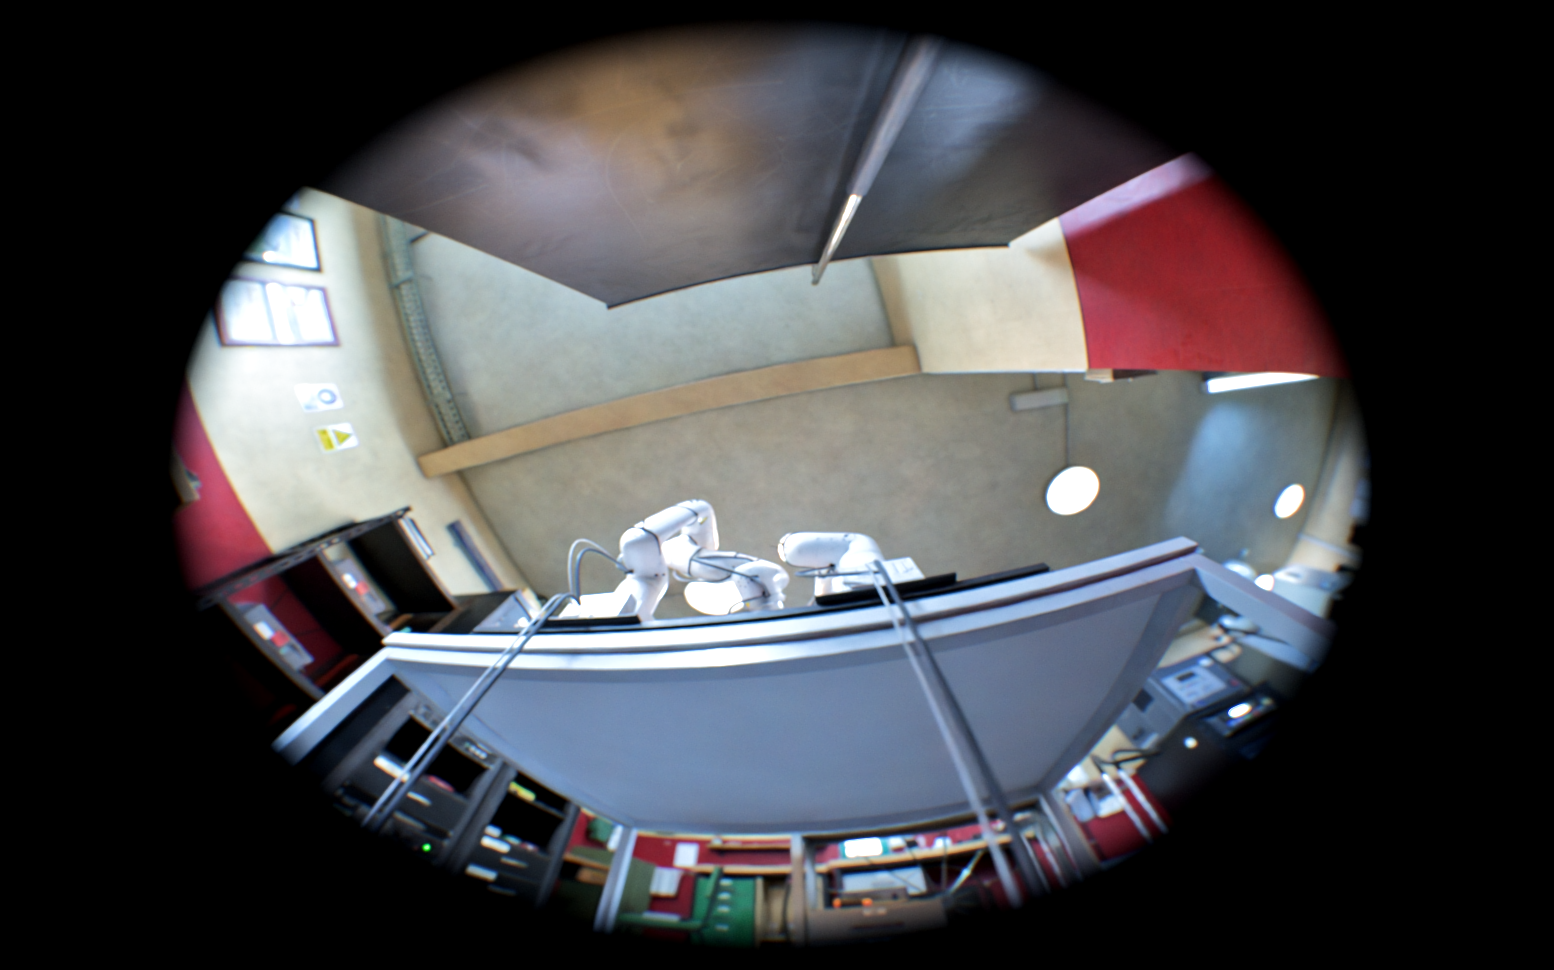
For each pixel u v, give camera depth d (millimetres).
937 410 1806
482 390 1778
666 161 246
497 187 214
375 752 616
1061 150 244
